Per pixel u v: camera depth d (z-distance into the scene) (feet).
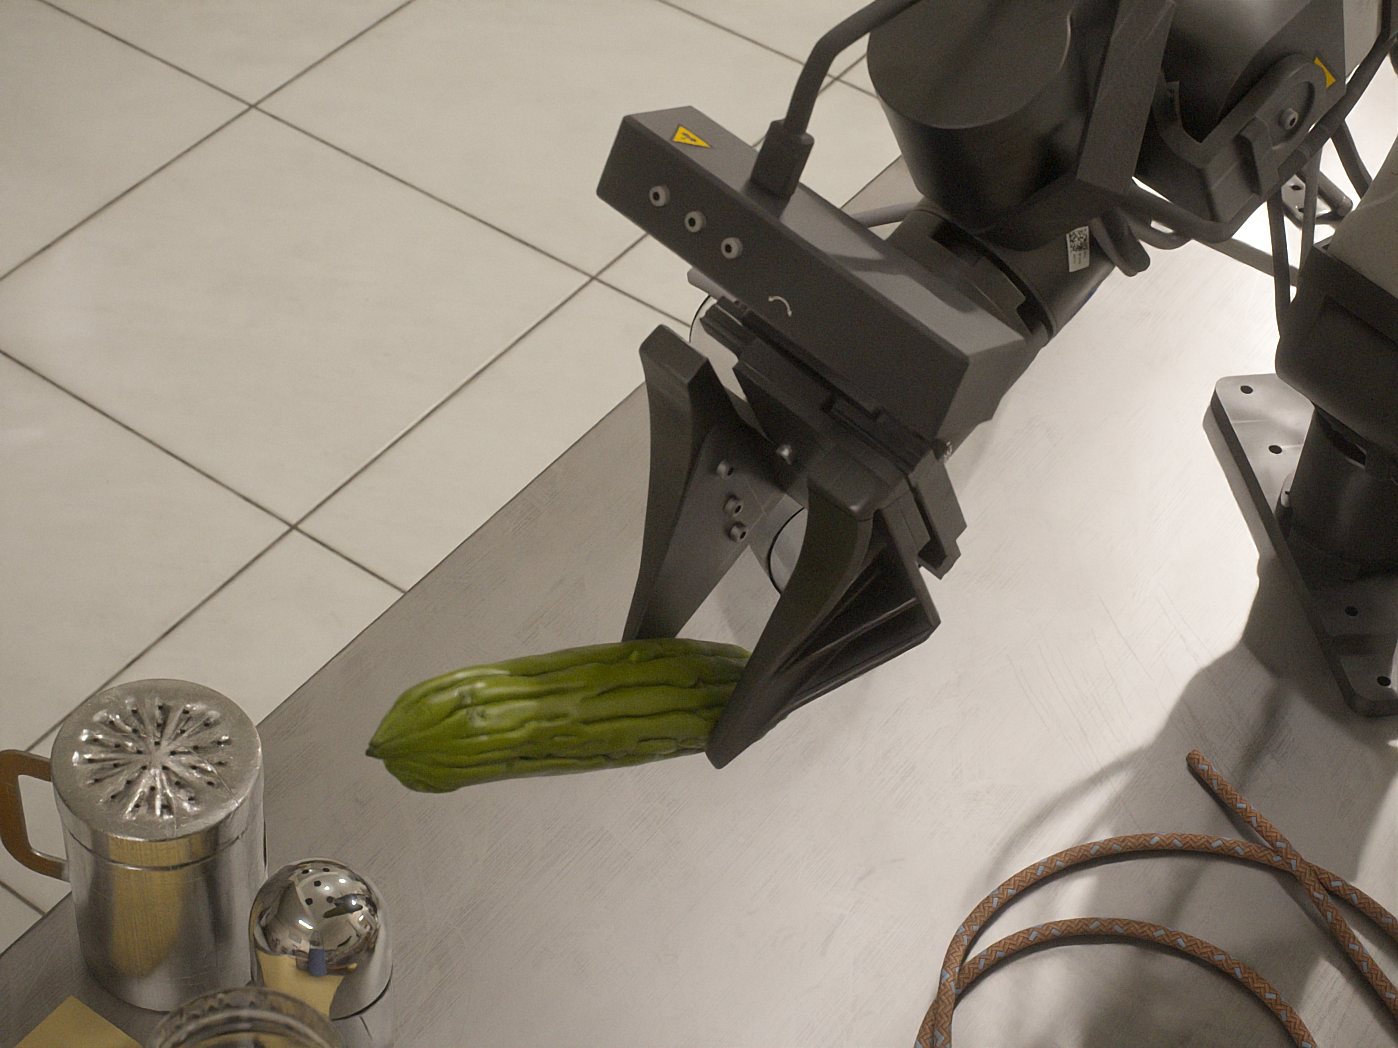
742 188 2.328
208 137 9.085
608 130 9.300
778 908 3.216
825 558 2.468
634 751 2.529
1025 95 2.347
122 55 9.411
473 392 8.223
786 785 3.365
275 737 3.348
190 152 9.014
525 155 9.152
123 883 2.860
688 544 2.636
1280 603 3.683
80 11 9.600
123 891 2.869
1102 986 3.164
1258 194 2.642
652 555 2.617
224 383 8.156
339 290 8.533
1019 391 3.973
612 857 3.254
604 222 8.910
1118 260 2.568
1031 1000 3.141
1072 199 2.436
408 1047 3.013
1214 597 3.681
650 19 9.843
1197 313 4.150
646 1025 3.068
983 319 2.274
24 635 7.303
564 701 2.431
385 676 3.443
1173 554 3.739
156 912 2.889
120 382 8.118
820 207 2.353
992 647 3.575
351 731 3.368
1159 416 3.958
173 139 9.061
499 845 3.252
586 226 8.886
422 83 9.421
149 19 9.593
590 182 9.068
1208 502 3.826
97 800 2.834
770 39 9.810
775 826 3.313
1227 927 3.246
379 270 8.625
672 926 3.182
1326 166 4.711
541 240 8.810
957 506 2.585
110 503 7.723
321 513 7.772
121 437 7.936
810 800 3.349
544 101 9.398
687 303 8.630
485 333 8.435
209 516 7.720
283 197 8.869
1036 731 3.468
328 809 3.267
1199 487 3.848
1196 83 2.578
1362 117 4.840
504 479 7.946
